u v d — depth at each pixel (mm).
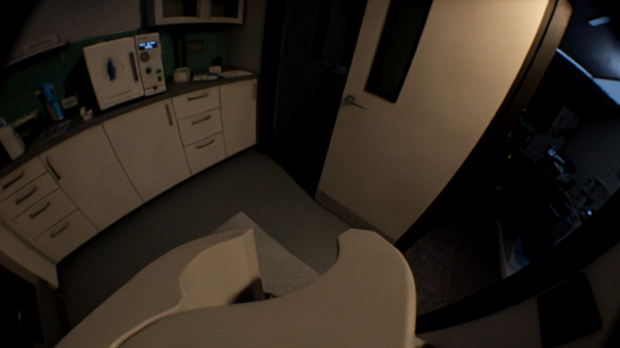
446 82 719
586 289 74
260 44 1406
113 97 699
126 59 654
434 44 661
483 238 1803
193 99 1202
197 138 1421
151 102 920
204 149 1545
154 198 1347
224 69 1639
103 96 641
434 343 313
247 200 1623
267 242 418
